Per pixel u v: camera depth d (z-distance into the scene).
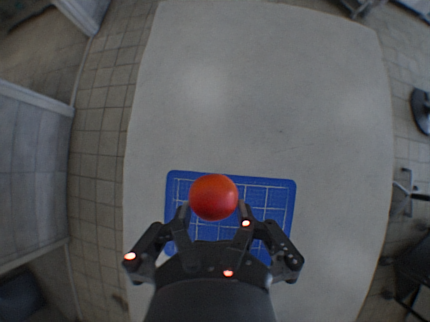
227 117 0.374
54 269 1.255
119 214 1.211
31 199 0.885
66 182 1.253
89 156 1.240
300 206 0.360
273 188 0.362
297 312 0.350
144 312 0.376
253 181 0.365
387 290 1.020
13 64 1.387
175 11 0.390
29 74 1.342
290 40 0.369
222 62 0.378
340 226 0.351
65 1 0.805
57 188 1.147
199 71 0.381
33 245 0.857
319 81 0.362
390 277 1.042
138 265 0.108
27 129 0.827
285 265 0.107
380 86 0.349
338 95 0.358
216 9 0.383
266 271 0.098
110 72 1.248
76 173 1.246
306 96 0.364
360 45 0.355
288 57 0.368
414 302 0.987
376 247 0.340
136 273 0.103
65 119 1.179
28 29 1.395
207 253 0.118
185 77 0.382
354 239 0.347
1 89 0.577
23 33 1.403
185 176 0.374
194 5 0.388
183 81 0.382
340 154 0.356
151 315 0.059
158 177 0.380
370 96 0.352
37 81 1.322
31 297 1.115
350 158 0.354
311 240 0.355
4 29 1.329
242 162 0.370
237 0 0.380
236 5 0.380
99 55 1.264
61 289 1.248
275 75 0.369
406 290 0.843
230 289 0.066
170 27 0.389
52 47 1.324
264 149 0.368
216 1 0.384
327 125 0.359
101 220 1.221
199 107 0.378
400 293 0.848
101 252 1.217
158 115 0.384
